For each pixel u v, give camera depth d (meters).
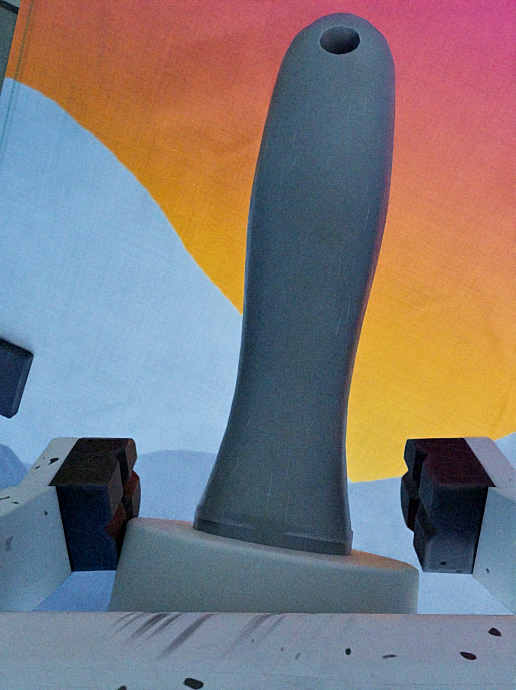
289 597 0.068
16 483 0.454
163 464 0.426
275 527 0.081
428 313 0.353
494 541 0.081
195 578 0.070
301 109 0.110
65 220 0.366
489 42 0.295
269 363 0.095
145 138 0.339
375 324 0.361
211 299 0.371
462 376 0.365
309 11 0.302
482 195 0.323
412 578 0.079
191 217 0.353
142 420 0.414
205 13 0.310
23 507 0.077
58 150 0.349
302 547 0.081
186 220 0.354
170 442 0.417
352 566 0.071
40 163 0.354
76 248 0.372
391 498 0.407
